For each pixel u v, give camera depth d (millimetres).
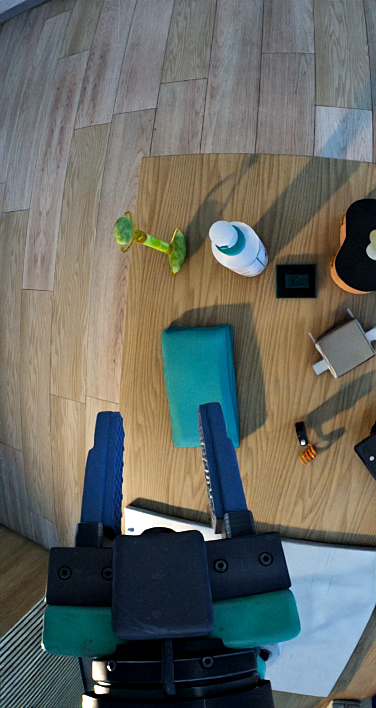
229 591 86
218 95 1033
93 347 1343
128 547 82
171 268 378
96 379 1360
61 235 1328
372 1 758
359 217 276
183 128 1097
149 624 66
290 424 381
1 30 1328
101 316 1311
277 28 909
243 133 1031
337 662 387
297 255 353
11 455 1624
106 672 66
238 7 933
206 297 394
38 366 1461
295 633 74
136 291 422
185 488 439
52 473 1535
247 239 274
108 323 1305
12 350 1508
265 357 380
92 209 1263
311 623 393
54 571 90
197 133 1084
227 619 79
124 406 452
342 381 355
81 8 1145
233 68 996
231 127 1040
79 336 1360
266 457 396
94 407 1384
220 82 1021
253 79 982
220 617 79
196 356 389
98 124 1205
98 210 1255
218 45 994
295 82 937
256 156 349
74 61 1200
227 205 370
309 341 362
